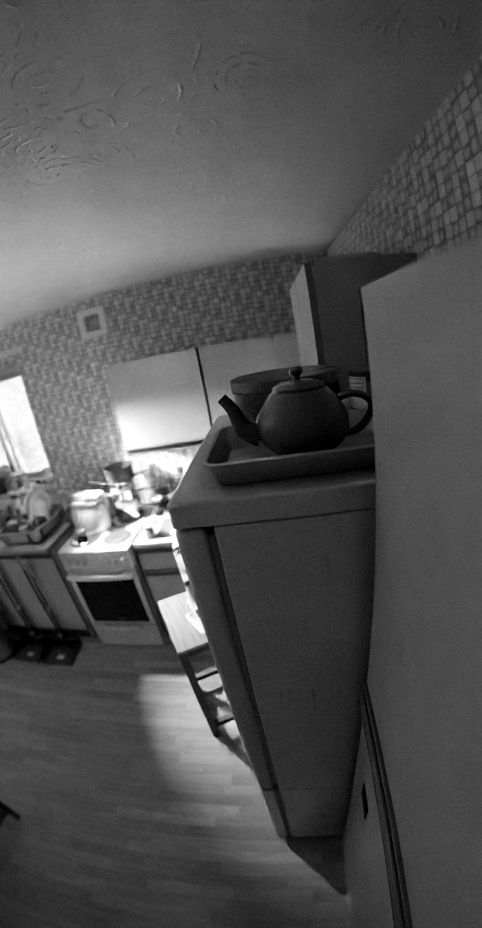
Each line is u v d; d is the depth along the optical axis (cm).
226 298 204.0
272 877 93.6
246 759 150.4
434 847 19.0
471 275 13.7
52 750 160.9
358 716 64.0
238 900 85.7
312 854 100.4
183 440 208.7
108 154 57.7
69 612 239.2
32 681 212.5
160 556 209.7
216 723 161.2
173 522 48.6
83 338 215.3
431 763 22.8
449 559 21.3
